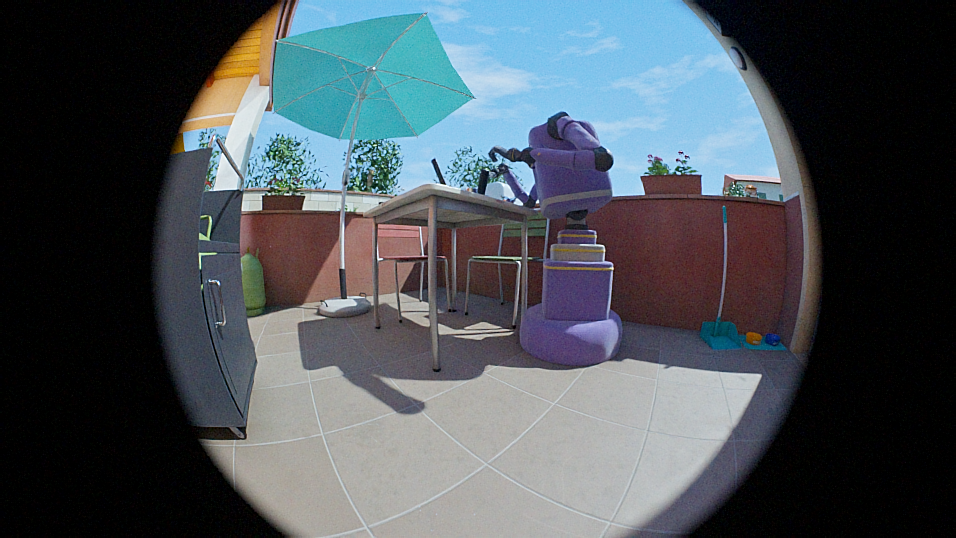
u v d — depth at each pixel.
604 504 0.219
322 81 1.226
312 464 0.263
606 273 0.927
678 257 1.116
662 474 0.233
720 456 0.167
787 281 0.418
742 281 0.754
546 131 0.901
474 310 1.833
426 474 0.344
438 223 1.620
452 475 0.350
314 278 1.767
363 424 0.476
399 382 0.741
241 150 0.952
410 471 0.345
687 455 0.246
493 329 1.386
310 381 0.609
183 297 0.127
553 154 0.727
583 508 0.225
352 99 1.730
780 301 0.476
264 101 1.006
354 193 4.083
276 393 0.459
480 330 1.367
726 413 0.295
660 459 0.282
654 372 0.700
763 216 0.583
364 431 0.448
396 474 0.326
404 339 1.168
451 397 0.679
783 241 0.453
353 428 0.447
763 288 0.612
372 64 1.358
